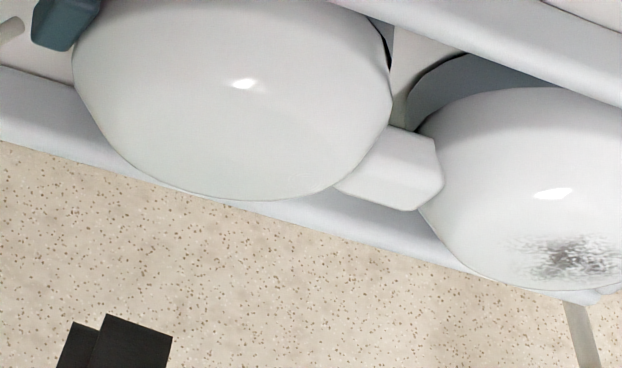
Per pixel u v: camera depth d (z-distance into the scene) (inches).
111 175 18.31
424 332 19.46
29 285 17.11
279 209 14.51
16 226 17.38
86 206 17.94
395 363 19.03
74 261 17.53
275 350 18.28
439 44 13.34
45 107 13.55
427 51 13.43
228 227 18.77
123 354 3.99
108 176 18.28
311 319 18.73
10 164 17.71
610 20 13.01
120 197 18.23
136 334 4.11
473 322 19.92
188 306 17.98
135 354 4.02
